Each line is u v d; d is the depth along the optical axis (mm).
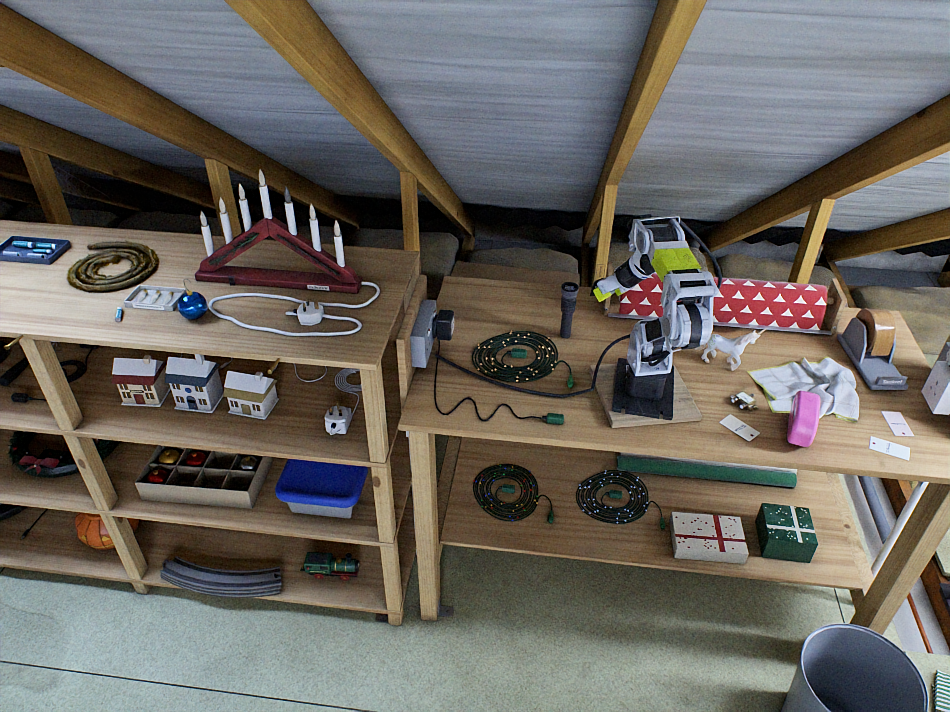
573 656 1959
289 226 1589
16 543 2141
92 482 1806
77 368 1871
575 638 2000
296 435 1695
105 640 1980
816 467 1491
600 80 1501
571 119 1805
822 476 2150
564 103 1675
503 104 1718
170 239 1837
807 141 1824
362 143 2269
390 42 1380
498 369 1713
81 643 1973
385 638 1994
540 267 3421
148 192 3806
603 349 1782
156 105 1883
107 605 2064
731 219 3138
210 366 1709
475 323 1861
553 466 2170
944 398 1539
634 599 2097
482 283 2008
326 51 1339
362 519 1858
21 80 1854
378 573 2074
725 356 1765
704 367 1731
